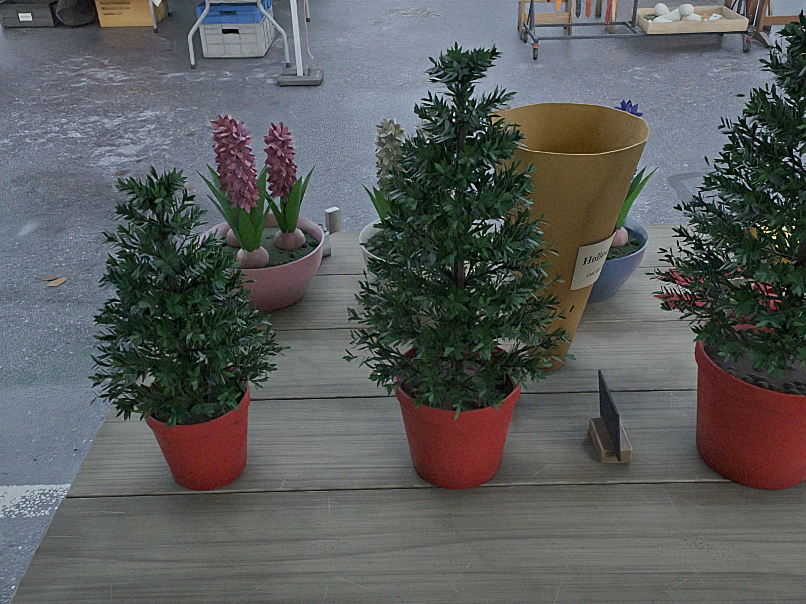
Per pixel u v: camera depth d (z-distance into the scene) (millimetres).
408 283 680
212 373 722
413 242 696
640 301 1096
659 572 701
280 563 718
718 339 702
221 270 706
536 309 718
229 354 702
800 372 757
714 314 724
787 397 703
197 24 4965
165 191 652
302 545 735
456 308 644
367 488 799
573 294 880
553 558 716
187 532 752
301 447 851
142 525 762
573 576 699
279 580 702
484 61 598
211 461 774
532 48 5111
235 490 799
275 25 4971
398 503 778
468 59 598
